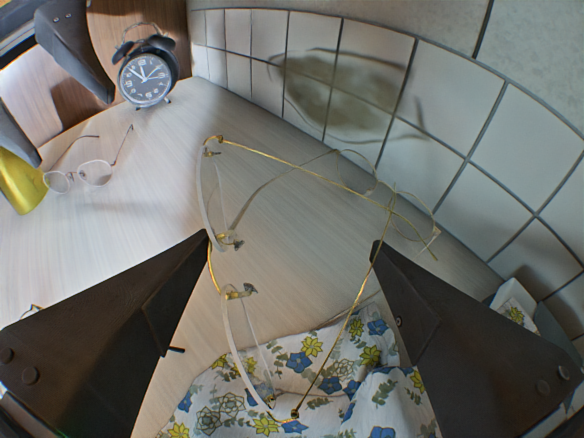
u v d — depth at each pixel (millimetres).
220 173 262
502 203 168
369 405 90
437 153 199
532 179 136
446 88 160
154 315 53
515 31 91
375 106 223
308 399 120
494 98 132
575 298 122
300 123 322
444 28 134
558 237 132
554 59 79
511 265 181
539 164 126
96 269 172
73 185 236
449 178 202
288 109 324
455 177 199
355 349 150
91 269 171
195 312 164
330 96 262
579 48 55
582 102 76
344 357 149
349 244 215
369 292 186
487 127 150
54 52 61
